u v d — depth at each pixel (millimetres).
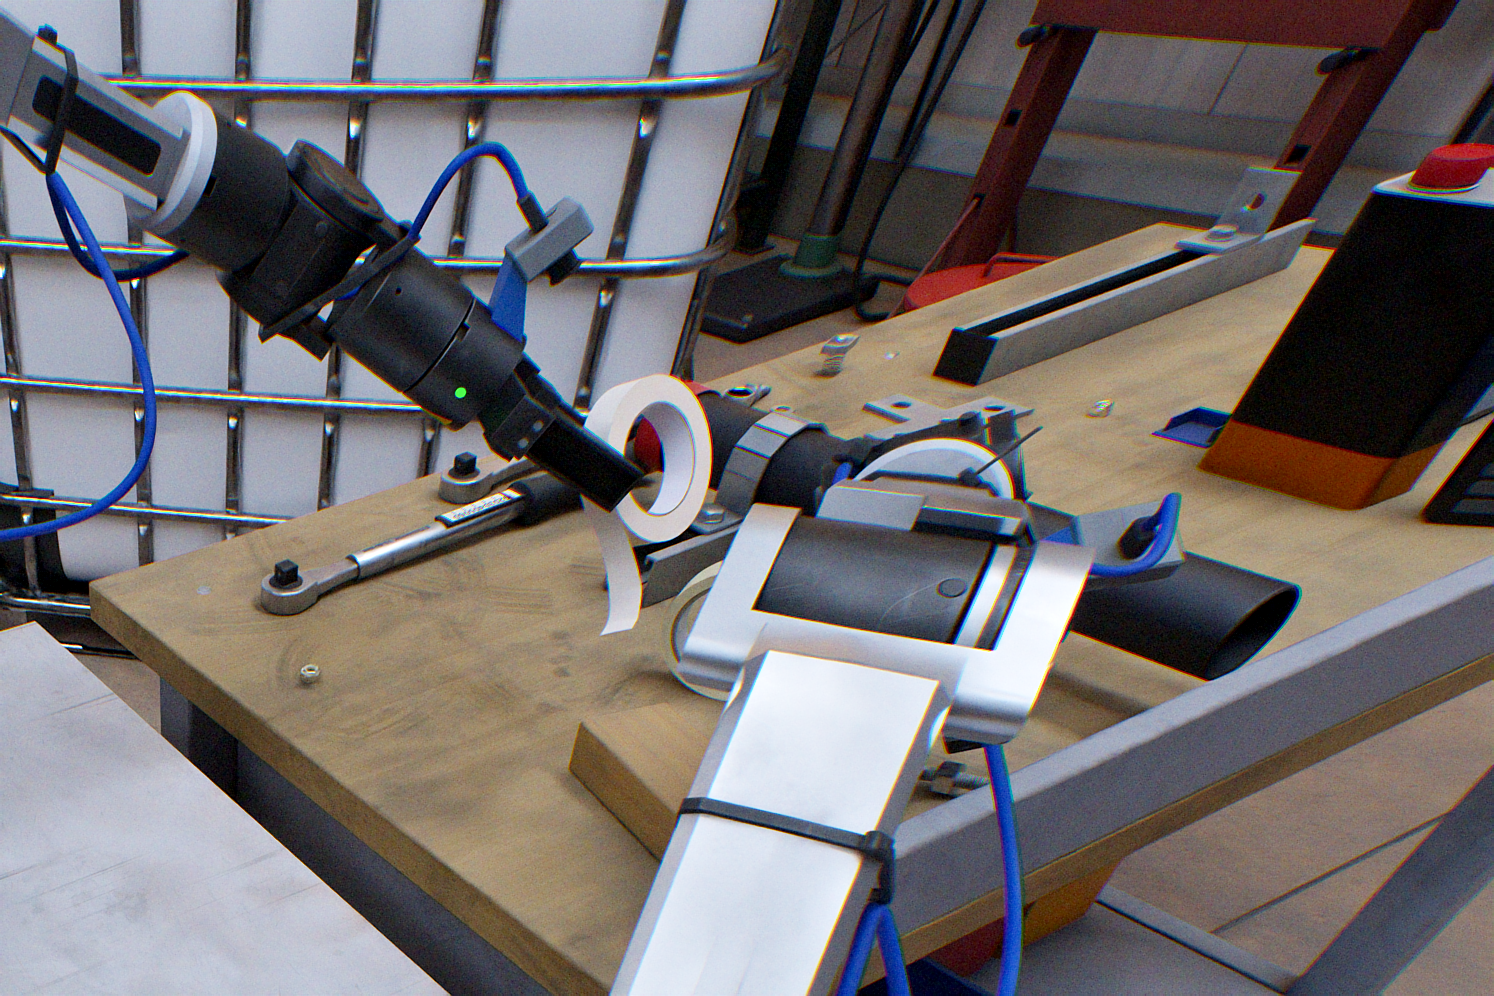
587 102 1925
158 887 798
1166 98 3663
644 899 799
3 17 580
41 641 1014
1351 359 1072
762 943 396
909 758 389
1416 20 2863
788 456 1022
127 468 2420
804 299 3808
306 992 730
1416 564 1041
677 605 926
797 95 3995
